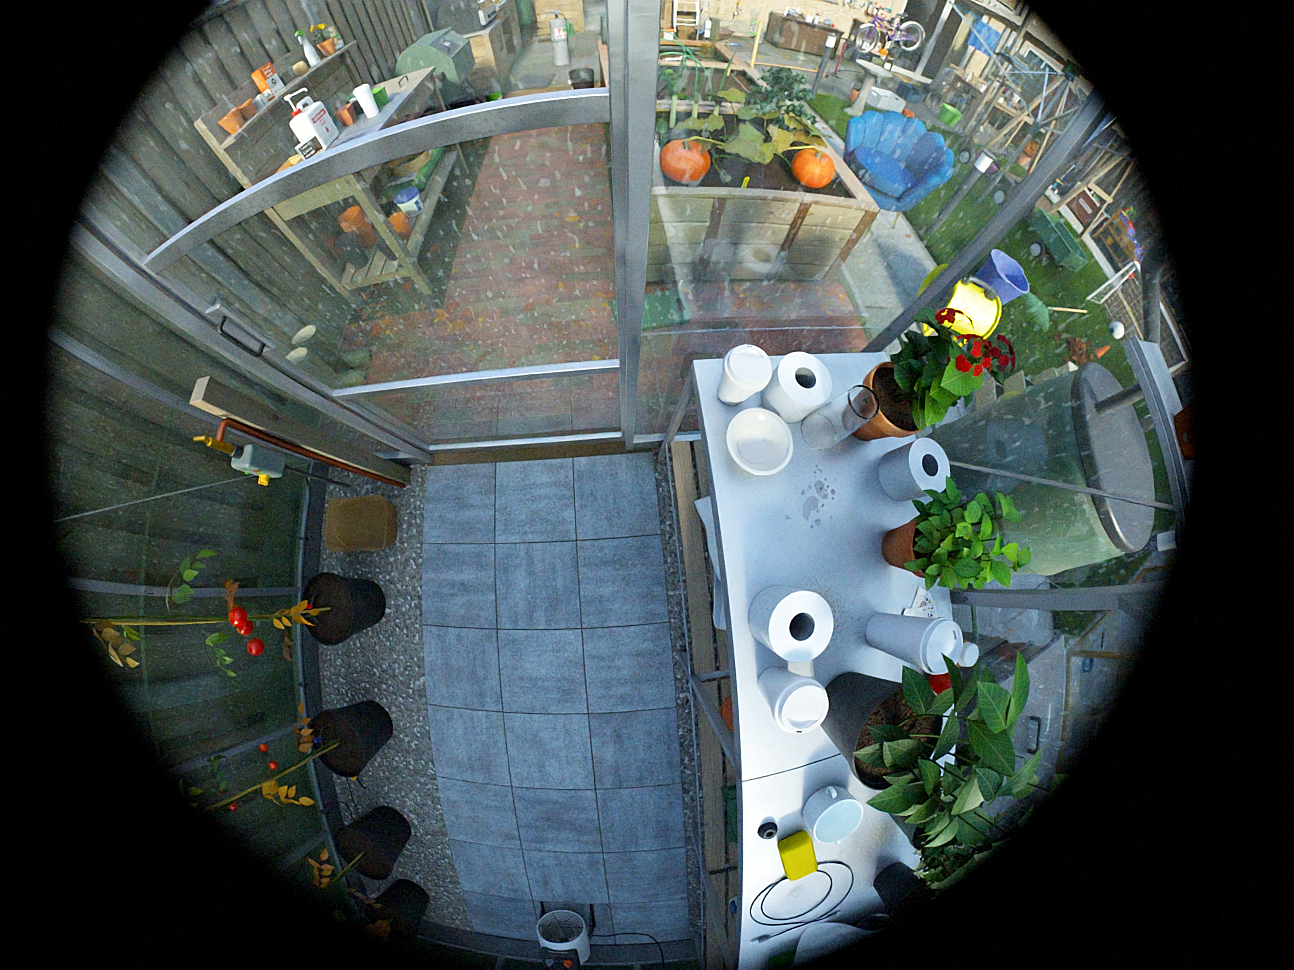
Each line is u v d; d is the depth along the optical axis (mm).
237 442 1062
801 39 3835
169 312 367
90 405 414
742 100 1418
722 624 926
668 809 939
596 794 977
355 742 833
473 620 1253
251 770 612
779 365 602
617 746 1060
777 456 600
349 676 1129
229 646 799
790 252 1659
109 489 459
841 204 1331
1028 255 2068
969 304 1404
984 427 594
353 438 1557
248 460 648
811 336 1721
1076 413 356
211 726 555
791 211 1403
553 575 1326
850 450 636
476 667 1181
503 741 1062
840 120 2838
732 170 1510
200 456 867
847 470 621
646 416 1570
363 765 783
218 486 939
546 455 1517
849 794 355
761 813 386
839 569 553
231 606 633
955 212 2174
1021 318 1802
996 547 295
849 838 334
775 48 4039
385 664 1165
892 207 1732
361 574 1311
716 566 979
